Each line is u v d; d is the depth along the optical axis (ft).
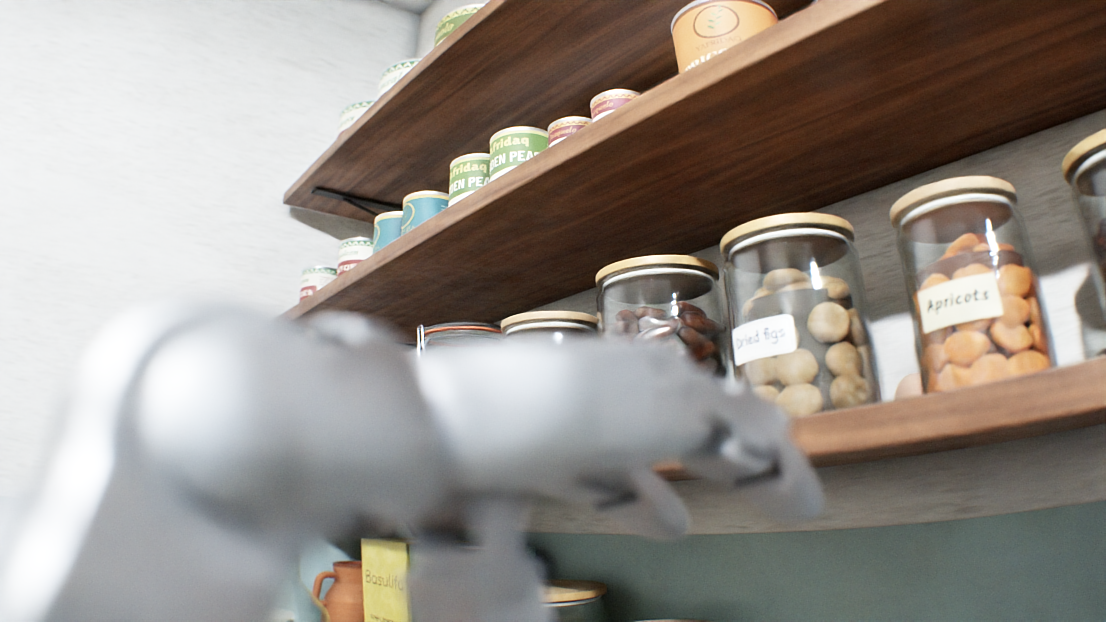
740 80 1.612
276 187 4.485
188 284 3.935
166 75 4.129
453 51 2.886
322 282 4.045
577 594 2.364
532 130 2.621
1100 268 1.214
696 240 2.676
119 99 3.876
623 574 2.749
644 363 0.567
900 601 1.834
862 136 1.864
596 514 2.952
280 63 4.731
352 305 3.420
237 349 0.366
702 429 0.590
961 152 1.924
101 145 3.744
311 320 3.680
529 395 0.501
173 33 4.217
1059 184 1.705
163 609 0.273
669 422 0.561
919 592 1.795
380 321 3.728
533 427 0.494
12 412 3.036
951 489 1.818
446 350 0.514
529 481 0.504
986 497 1.723
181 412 0.326
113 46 3.901
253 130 4.473
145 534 0.295
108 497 0.290
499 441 0.482
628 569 2.735
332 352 0.416
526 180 2.161
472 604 0.475
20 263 3.266
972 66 1.473
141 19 4.070
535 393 0.503
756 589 2.254
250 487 0.338
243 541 0.342
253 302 0.416
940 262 1.448
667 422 0.560
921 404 1.104
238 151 4.365
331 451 0.377
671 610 2.513
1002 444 1.726
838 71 1.551
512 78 3.115
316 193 4.176
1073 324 1.622
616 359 0.549
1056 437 1.598
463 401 0.479
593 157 2.010
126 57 3.954
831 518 2.114
